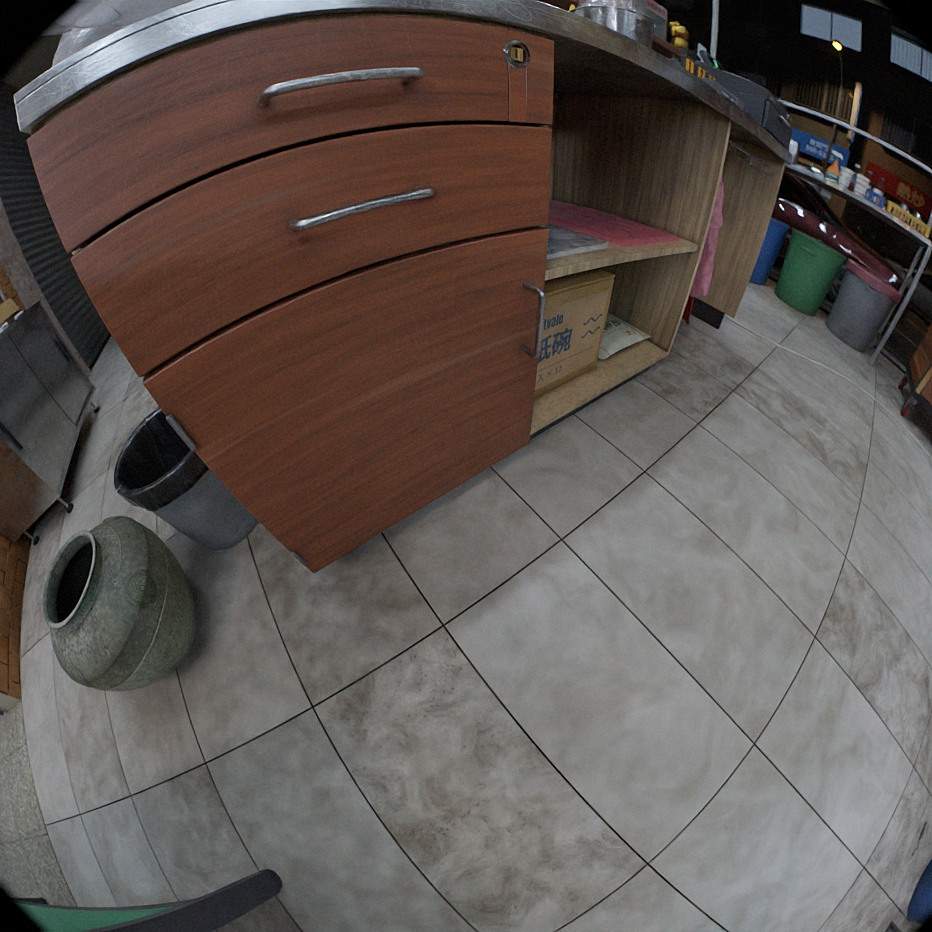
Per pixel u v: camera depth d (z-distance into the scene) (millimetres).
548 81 230
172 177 138
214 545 688
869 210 842
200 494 572
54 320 1109
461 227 334
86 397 1065
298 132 175
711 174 521
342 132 195
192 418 286
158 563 469
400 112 204
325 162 208
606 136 649
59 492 715
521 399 627
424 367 445
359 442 462
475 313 433
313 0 78
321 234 256
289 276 266
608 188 768
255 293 256
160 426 628
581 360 833
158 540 516
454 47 167
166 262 182
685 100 416
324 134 188
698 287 805
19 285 688
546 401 815
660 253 613
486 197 320
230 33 73
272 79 125
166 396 252
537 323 468
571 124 692
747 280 1032
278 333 296
